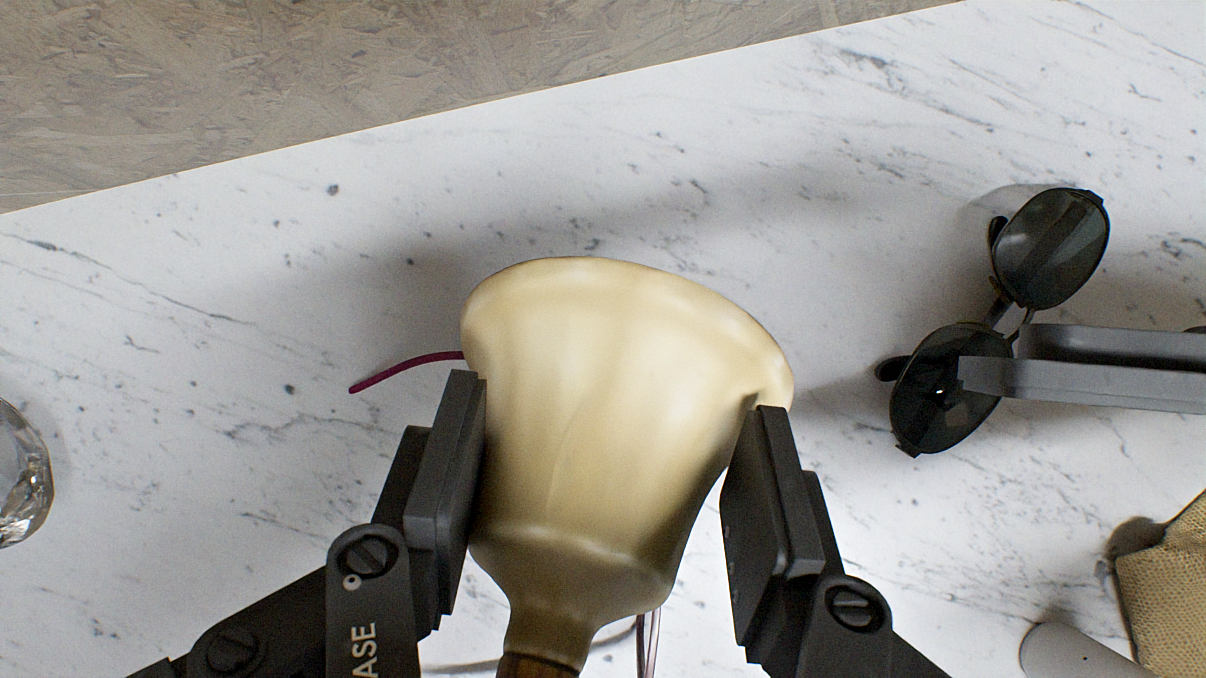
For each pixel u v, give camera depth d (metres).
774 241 0.325
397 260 0.323
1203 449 0.327
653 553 0.134
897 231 0.326
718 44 0.316
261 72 0.247
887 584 0.325
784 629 0.114
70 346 0.321
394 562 0.109
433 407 0.323
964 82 0.326
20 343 0.321
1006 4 0.327
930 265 0.326
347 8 0.219
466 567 0.323
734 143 0.325
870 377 0.326
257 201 0.323
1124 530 0.327
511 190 0.324
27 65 0.208
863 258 0.326
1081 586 0.326
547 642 0.131
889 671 0.101
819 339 0.325
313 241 0.323
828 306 0.325
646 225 0.325
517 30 0.260
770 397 0.154
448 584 0.123
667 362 0.140
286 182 0.323
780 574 0.117
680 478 0.141
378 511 0.120
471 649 0.323
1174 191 0.328
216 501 0.322
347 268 0.323
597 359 0.140
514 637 0.134
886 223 0.326
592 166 0.324
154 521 0.322
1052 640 0.311
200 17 0.205
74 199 0.322
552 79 0.314
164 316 0.322
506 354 0.151
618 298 0.139
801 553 0.113
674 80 0.325
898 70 0.326
